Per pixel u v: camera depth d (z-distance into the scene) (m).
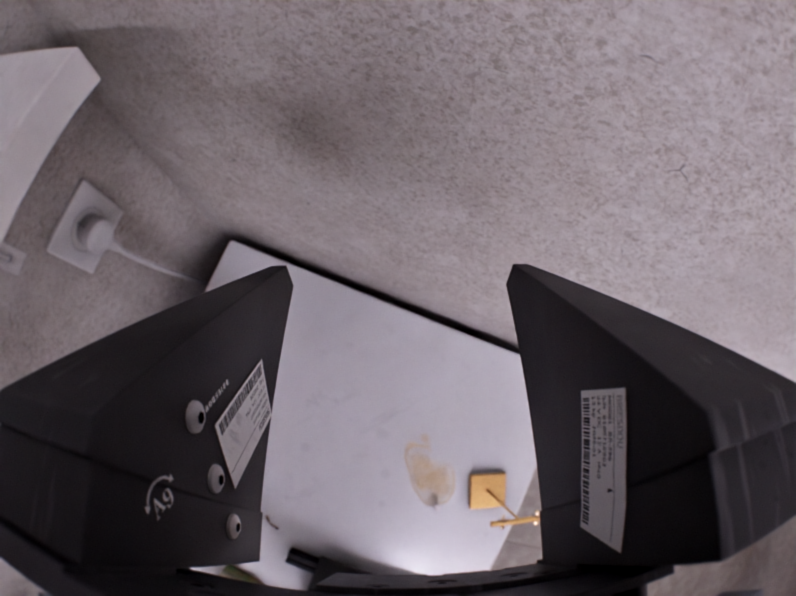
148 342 0.056
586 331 0.068
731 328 0.224
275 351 0.107
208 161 0.335
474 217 0.258
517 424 0.499
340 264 0.511
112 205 0.341
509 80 0.136
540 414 0.091
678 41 0.081
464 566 0.446
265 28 0.148
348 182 0.280
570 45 0.107
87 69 0.077
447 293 0.448
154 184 0.409
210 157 0.324
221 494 0.065
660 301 0.246
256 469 0.085
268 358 0.101
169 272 0.475
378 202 0.294
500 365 0.518
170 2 0.136
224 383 0.072
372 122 0.200
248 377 0.085
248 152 0.288
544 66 0.121
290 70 0.176
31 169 0.073
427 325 0.528
